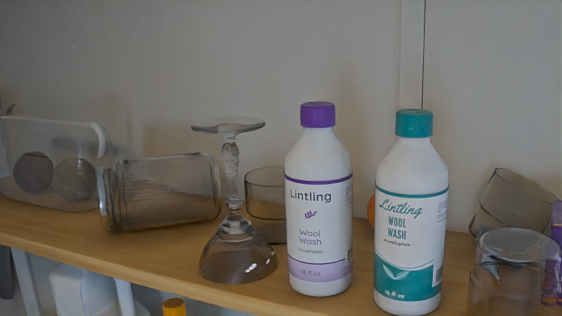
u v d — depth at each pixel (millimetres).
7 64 939
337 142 517
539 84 616
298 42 712
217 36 754
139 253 634
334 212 516
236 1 728
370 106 701
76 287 788
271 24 719
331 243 525
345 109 715
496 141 655
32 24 886
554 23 590
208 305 911
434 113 673
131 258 620
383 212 486
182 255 632
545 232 664
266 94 752
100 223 721
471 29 627
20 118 796
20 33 903
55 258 647
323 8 686
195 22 761
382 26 665
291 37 714
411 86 669
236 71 759
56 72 894
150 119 842
